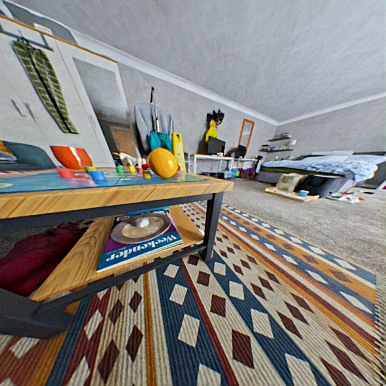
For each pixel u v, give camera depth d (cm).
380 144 201.7
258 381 17.6
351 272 37.0
